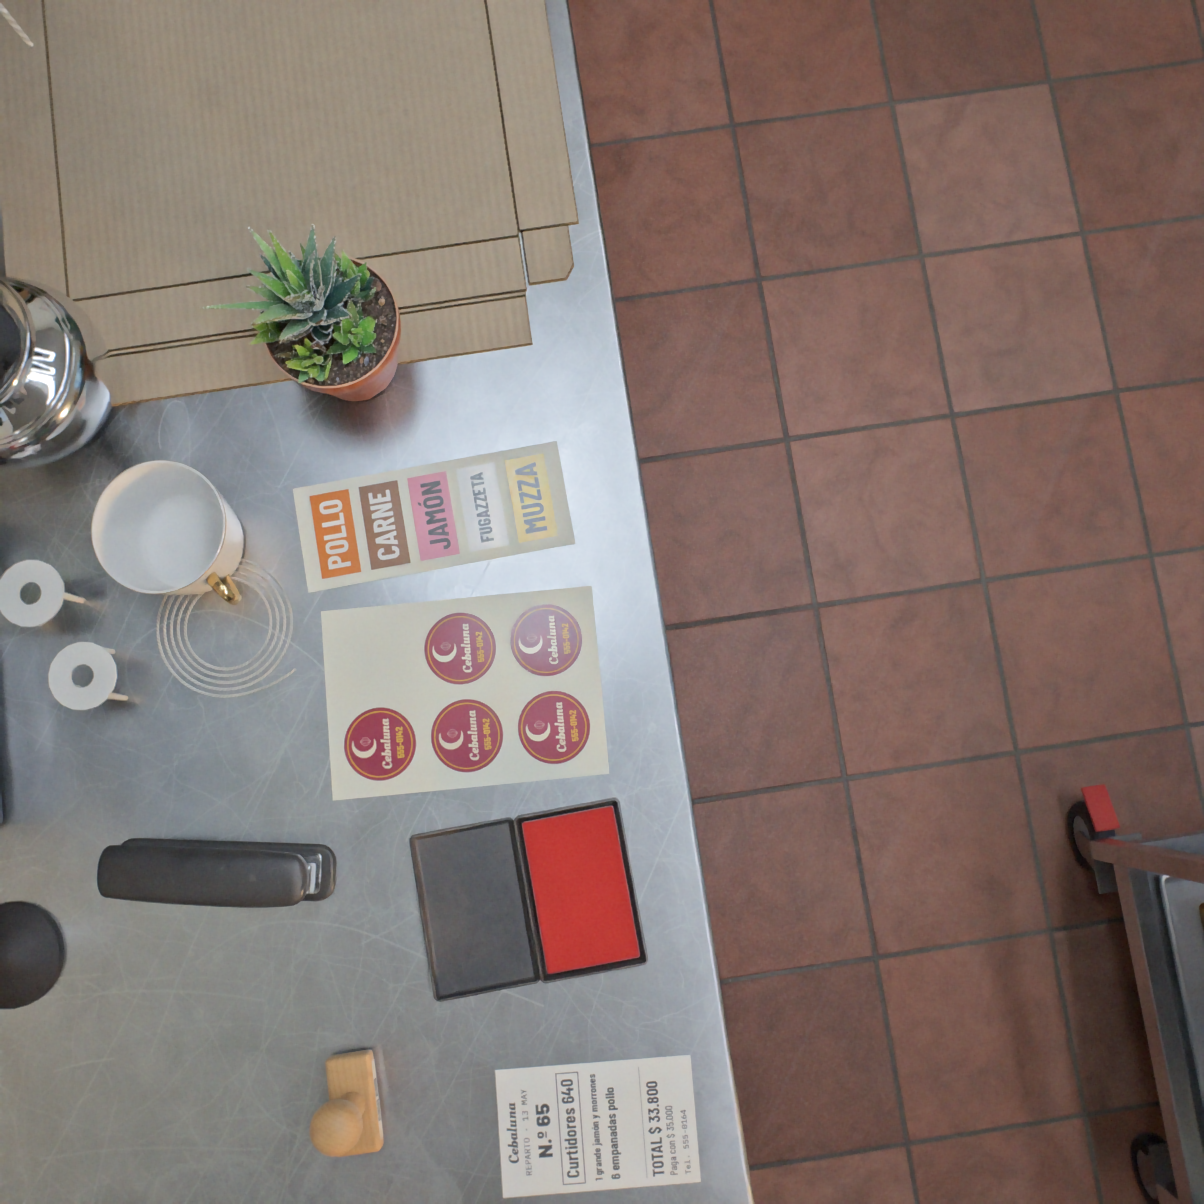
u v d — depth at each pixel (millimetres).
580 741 802
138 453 832
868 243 1795
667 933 786
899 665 1709
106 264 847
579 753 801
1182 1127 1401
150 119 862
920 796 1684
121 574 766
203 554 814
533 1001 781
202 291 844
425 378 838
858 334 1776
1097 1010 1643
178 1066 776
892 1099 1629
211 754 803
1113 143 1815
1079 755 1690
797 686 1705
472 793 799
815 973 1652
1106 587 1723
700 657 1712
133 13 874
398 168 856
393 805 798
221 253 848
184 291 844
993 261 1790
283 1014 780
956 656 1710
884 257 1791
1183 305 1779
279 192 854
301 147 859
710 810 1683
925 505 1740
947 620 1717
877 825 1679
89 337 754
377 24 871
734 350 1773
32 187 856
